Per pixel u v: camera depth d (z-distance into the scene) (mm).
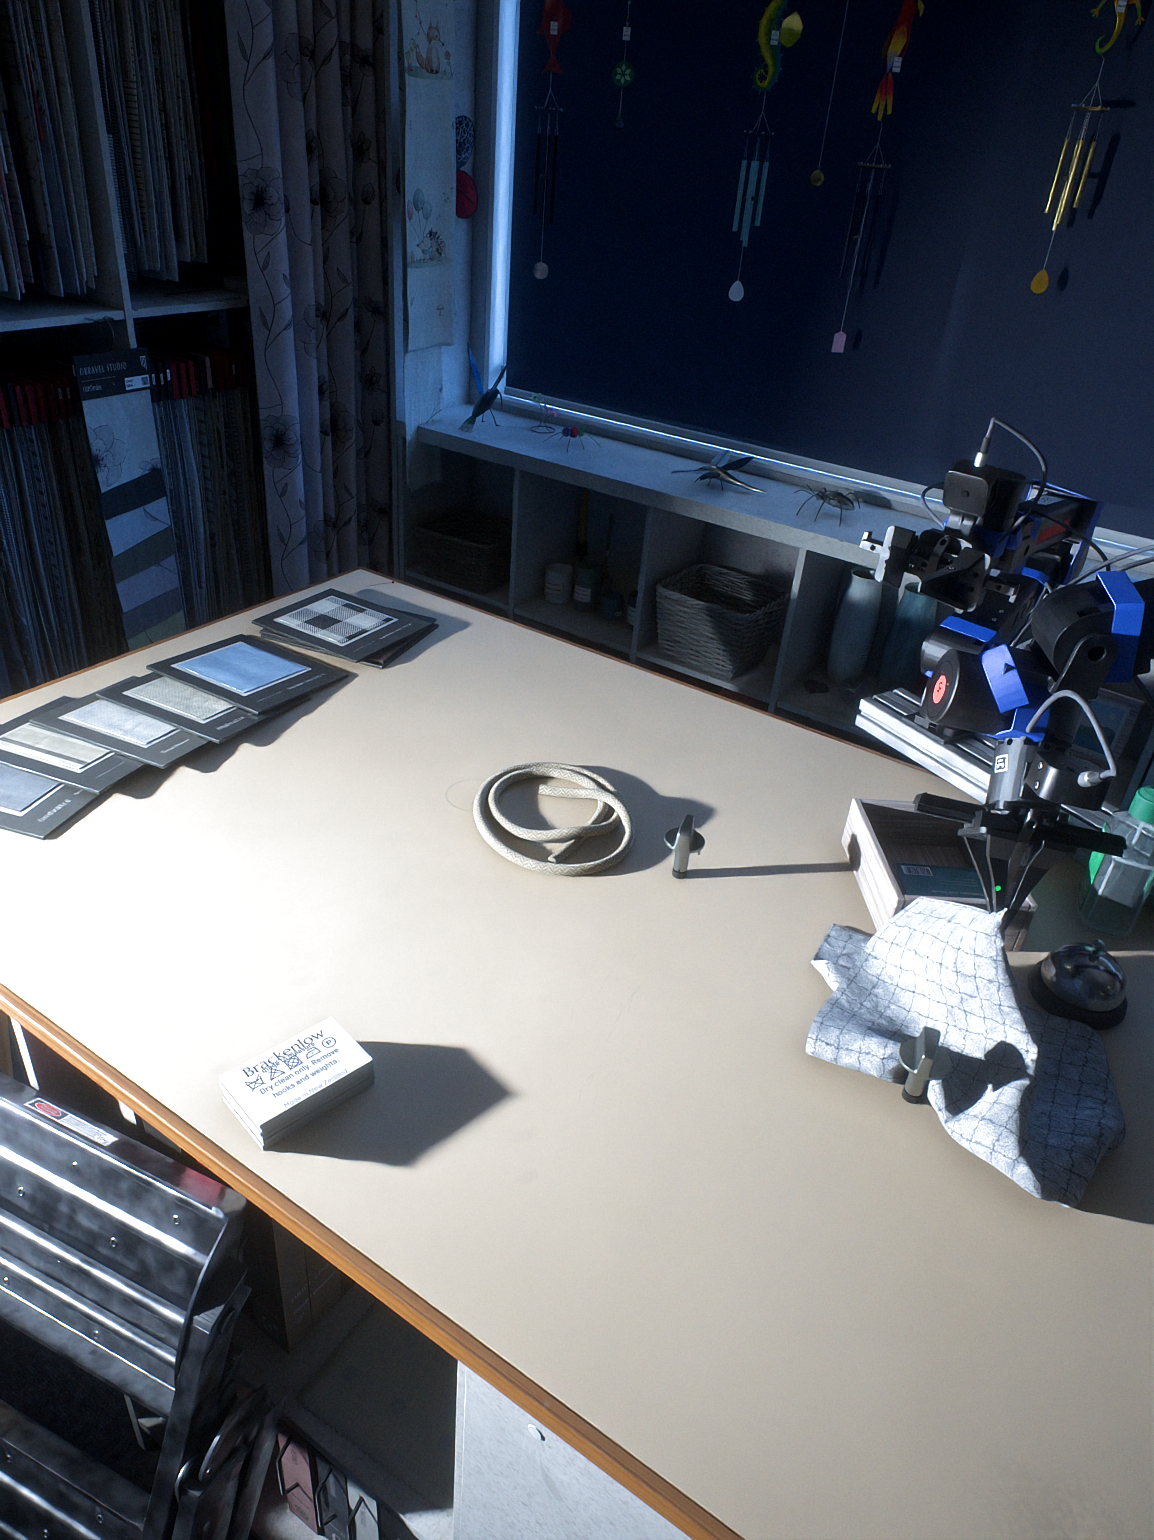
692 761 1295
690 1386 652
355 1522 1167
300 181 2433
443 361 2872
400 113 2343
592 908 1039
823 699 2527
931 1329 696
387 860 1078
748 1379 658
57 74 2121
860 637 2519
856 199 2185
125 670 1378
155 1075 822
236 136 2364
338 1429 1003
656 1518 644
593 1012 918
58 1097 1042
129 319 2373
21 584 2436
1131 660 796
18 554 2418
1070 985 946
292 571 2887
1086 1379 675
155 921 972
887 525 2358
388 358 2884
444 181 2512
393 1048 865
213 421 2728
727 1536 584
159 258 2440
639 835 1152
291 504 2785
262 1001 898
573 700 1406
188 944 950
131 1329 980
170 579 2677
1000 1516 603
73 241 2255
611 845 1132
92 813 1106
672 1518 599
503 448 2644
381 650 1459
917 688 2613
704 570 2721
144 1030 860
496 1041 880
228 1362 949
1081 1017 945
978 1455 631
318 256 2582
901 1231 757
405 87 2311
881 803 1137
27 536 2437
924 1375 669
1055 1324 706
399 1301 685
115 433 2409
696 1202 764
